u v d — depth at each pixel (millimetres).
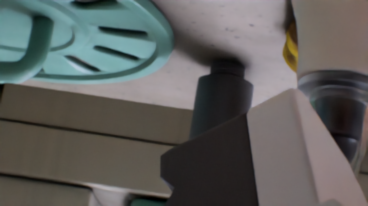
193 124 481
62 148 715
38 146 716
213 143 78
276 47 461
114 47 489
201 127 475
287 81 510
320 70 276
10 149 715
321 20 279
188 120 725
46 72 555
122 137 723
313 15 282
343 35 275
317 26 280
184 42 475
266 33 444
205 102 479
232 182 73
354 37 274
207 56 491
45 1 434
